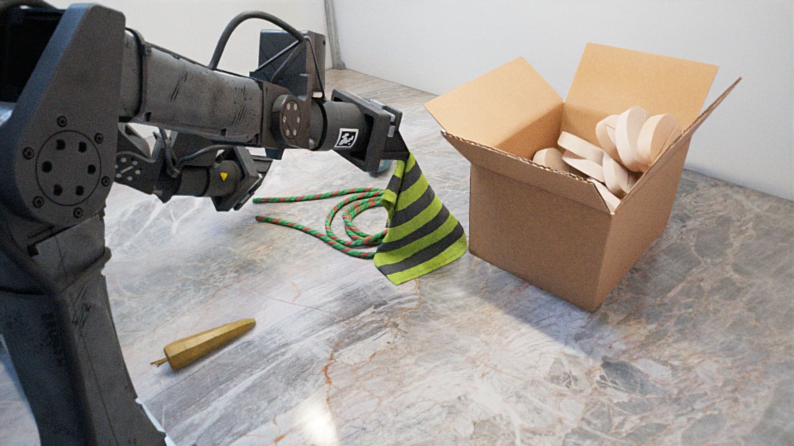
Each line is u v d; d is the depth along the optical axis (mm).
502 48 1164
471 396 618
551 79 1114
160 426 584
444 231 813
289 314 745
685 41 902
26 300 291
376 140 616
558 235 691
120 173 713
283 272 820
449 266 810
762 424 566
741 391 601
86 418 308
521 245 746
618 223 649
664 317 700
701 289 739
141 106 338
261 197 1004
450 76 1304
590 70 864
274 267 832
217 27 1280
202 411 621
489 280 779
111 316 350
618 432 569
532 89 868
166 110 366
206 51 1283
